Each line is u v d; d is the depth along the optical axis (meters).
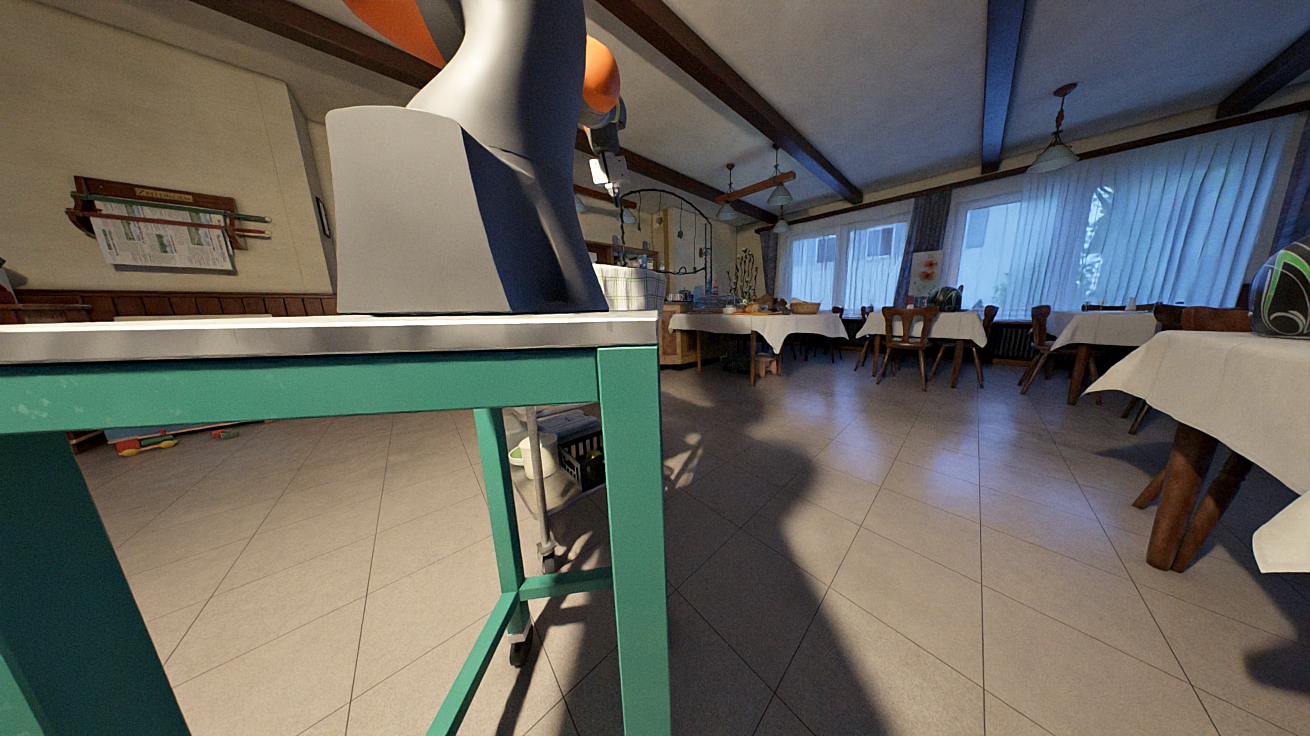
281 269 2.385
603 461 1.059
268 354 0.139
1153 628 0.732
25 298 1.727
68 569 0.160
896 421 2.041
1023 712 0.585
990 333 3.943
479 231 0.225
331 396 0.147
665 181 3.898
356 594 0.844
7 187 1.692
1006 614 0.769
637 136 3.095
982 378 3.073
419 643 0.718
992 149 3.182
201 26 1.848
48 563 0.155
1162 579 0.860
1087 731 0.558
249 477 1.445
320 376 0.144
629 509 0.179
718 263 6.336
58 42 1.743
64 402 0.132
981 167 3.612
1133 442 1.697
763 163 3.716
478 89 0.257
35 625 0.151
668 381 3.206
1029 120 2.901
